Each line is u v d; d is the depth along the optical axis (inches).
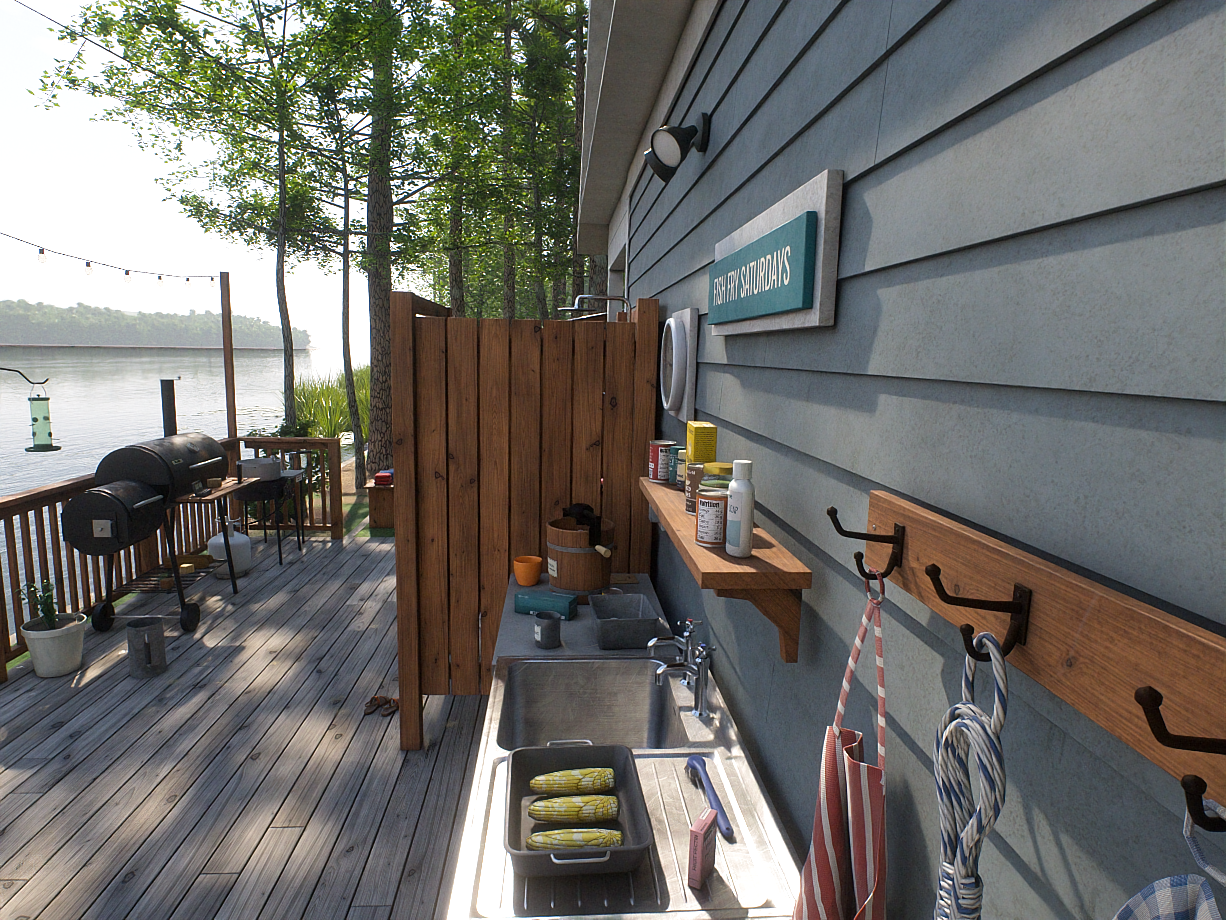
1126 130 23.40
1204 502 20.49
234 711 144.00
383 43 294.51
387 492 292.96
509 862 52.59
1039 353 27.58
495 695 77.71
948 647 34.35
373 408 492.09
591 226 269.01
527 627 101.38
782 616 50.92
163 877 98.16
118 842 104.76
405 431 123.25
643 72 122.01
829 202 46.92
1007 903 29.17
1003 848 29.75
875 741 41.65
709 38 91.06
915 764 37.14
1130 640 20.64
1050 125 27.26
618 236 224.44
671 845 54.74
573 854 50.39
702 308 92.56
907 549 34.08
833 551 47.89
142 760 125.87
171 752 128.70
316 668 164.54
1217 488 20.12
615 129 153.83
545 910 48.09
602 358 125.35
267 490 238.14
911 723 37.07
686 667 73.51
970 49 32.54
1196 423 20.97
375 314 483.12
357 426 422.24
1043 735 27.43
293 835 107.79
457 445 125.66
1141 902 17.99
